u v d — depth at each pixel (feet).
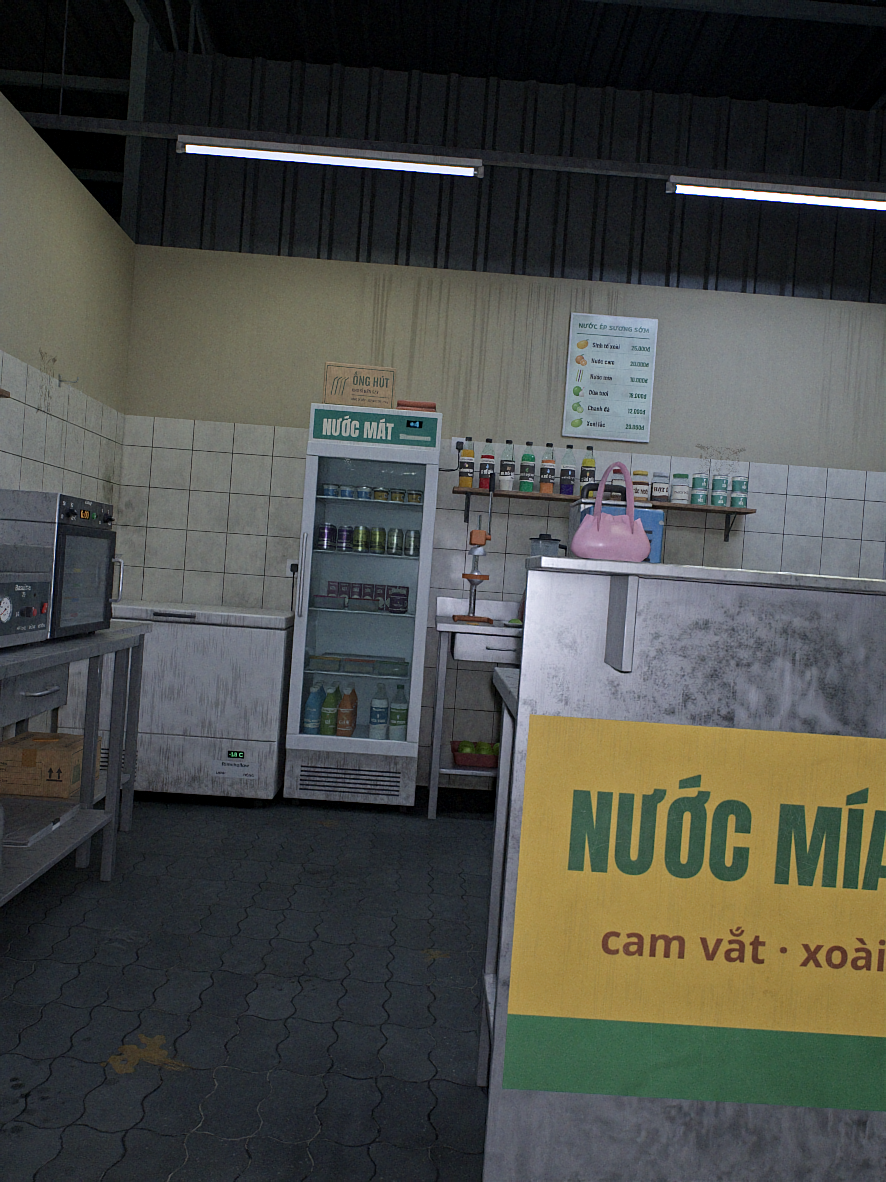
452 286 14.977
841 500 15.153
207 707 12.821
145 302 14.875
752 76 19.172
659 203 15.259
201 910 9.075
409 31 18.542
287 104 15.108
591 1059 4.776
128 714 11.451
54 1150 5.311
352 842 11.683
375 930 8.890
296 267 14.919
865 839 4.793
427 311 14.974
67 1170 5.149
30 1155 5.252
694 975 4.782
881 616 4.782
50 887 9.395
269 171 15.115
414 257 15.183
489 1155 4.773
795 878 4.787
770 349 15.102
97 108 21.961
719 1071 4.792
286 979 7.706
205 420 14.919
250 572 14.961
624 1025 4.778
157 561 14.926
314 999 7.387
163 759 12.817
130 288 14.757
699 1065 4.789
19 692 7.204
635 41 18.372
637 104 15.230
